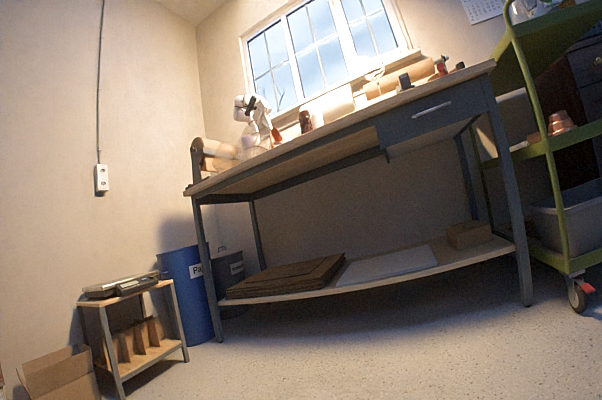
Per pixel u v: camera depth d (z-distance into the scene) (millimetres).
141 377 1072
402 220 1610
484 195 1324
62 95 1170
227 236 2287
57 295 976
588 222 549
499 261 1226
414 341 876
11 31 871
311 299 1829
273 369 992
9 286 764
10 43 869
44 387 638
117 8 1616
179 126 2119
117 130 1528
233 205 2254
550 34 622
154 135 1839
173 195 1915
